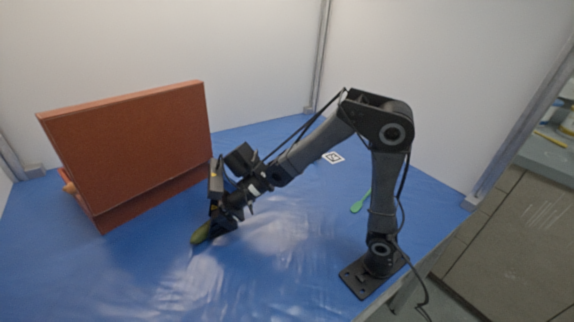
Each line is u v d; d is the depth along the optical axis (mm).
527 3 598
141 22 767
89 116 467
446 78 795
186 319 471
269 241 635
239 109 1129
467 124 781
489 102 718
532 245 930
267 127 1188
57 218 652
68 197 718
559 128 1057
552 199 846
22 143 745
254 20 966
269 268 572
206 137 719
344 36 1086
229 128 1149
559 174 805
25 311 462
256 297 515
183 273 548
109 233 623
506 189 950
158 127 588
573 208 809
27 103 708
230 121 1134
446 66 786
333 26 1122
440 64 799
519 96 659
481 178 755
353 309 506
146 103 543
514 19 625
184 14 822
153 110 562
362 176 901
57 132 437
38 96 714
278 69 1142
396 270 576
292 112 1328
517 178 911
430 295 1326
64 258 558
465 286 1199
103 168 524
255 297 514
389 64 946
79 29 694
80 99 775
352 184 857
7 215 648
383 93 1003
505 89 679
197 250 599
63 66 713
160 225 655
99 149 503
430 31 796
